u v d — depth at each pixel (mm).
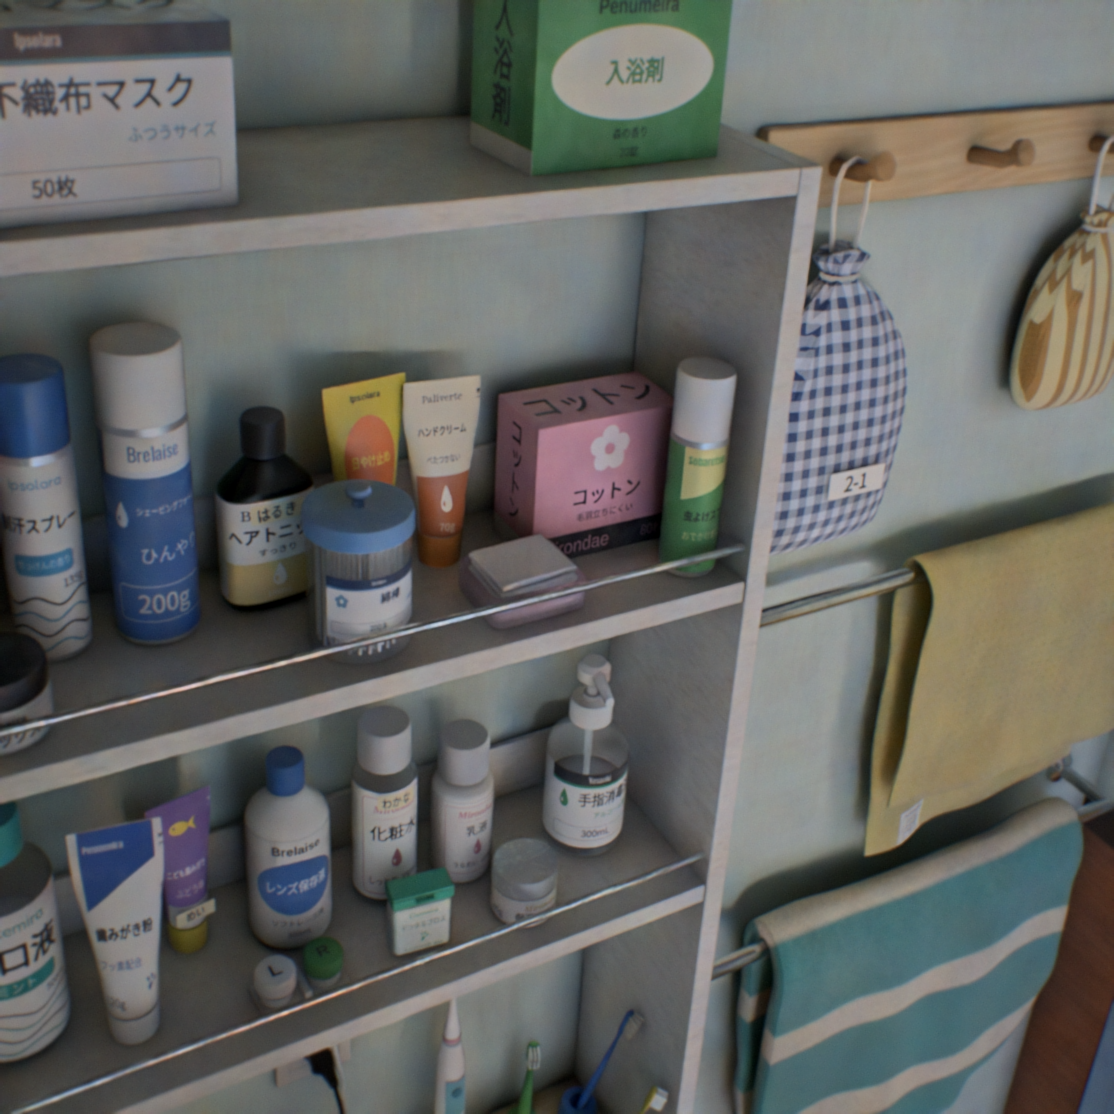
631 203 867
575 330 1116
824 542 1373
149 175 734
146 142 726
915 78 1188
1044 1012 1993
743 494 1048
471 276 1047
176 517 904
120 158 722
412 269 1020
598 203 855
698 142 920
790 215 943
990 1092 2063
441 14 951
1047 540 1418
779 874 1564
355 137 913
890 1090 1626
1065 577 1439
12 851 936
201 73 727
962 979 1611
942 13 1174
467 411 1021
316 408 1026
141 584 913
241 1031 998
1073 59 1274
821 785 1536
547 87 840
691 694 1164
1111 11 1274
